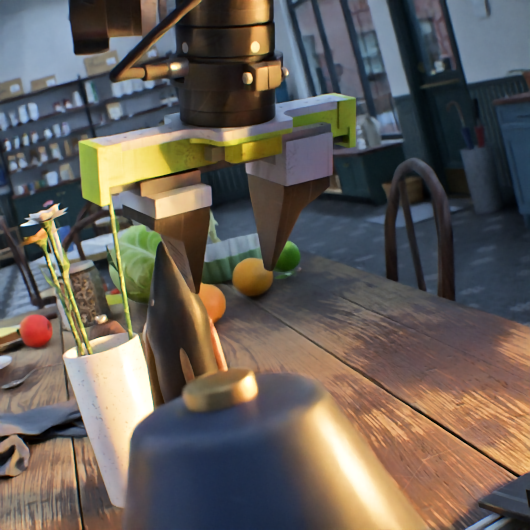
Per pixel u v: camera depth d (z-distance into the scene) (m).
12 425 1.188
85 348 0.914
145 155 0.534
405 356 1.145
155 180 0.541
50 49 12.125
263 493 0.264
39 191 11.892
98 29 0.522
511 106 5.480
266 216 0.612
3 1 11.928
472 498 0.723
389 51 8.225
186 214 0.552
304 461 0.270
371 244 6.711
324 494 0.269
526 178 5.585
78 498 0.952
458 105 6.877
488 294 4.489
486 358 1.053
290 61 11.330
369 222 7.738
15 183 12.196
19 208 11.880
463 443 0.836
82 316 1.877
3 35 11.976
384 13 8.066
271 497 0.264
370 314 1.397
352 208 8.917
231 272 2.000
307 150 0.592
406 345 1.190
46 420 1.206
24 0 11.985
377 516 0.277
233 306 1.720
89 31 0.522
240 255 1.992
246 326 1.533
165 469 0.272
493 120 6.693
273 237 0.612
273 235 0.612
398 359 1.140
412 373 1.073
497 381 0.969
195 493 0.266
